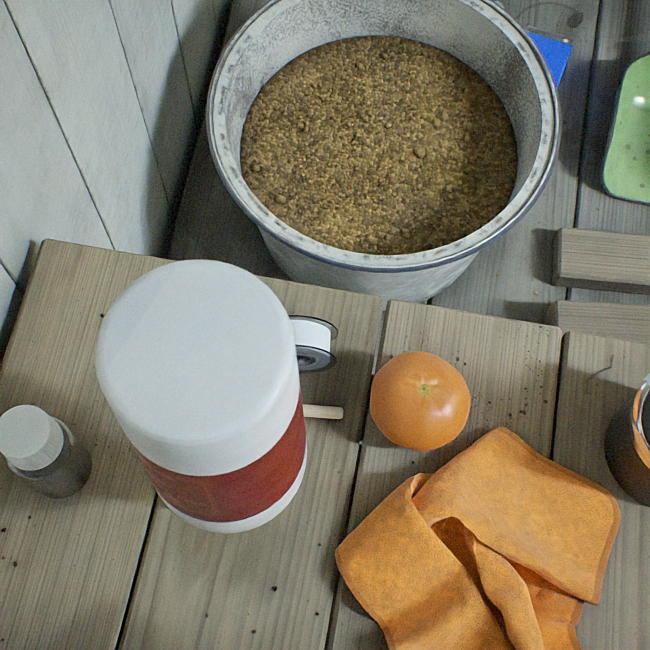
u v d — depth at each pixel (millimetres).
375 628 592
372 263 862
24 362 653
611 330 977
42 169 697
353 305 670
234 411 346
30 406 547
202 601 597
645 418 563
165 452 360
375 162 978
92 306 668
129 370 352
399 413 592
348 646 588
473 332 663
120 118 858
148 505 619
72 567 604
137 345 355
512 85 976
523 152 964
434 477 604
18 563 605
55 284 674
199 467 373
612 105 1145
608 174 1097
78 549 608
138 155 934
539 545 596
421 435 594
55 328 662
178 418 345
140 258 682
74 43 720
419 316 667
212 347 355
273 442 386
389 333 662
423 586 588
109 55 802
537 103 932
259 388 349
